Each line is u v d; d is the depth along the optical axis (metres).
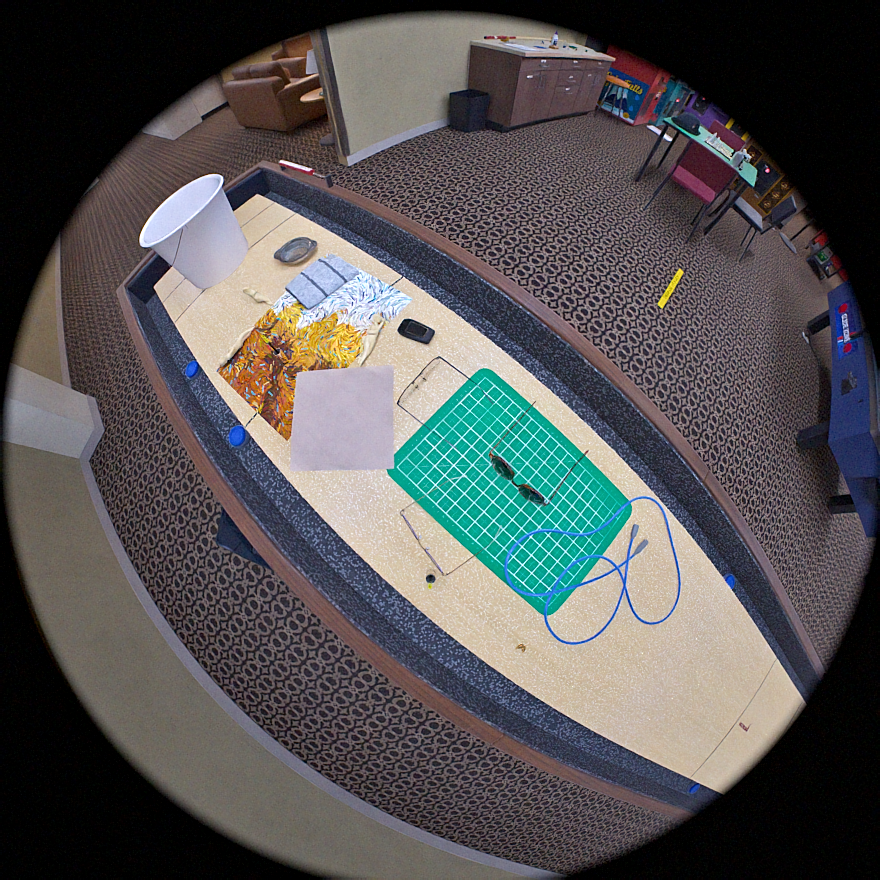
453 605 0.575
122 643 0.792
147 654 0.885
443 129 1.916
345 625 0.517
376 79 1.145
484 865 0.805
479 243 1.599
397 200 1.670
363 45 0.840
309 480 0.613
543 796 1.029
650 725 0.508
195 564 1.247
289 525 0.669
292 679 1.165
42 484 0.810
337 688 1.169
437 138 1.871
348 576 0.666
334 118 1.316
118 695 0.577
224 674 1.142
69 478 1.052
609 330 1.513
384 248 0.815
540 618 0.572
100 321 1.527
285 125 1.752
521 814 0.997
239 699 1.117
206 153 2.002
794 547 1.299
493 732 0.477
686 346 1.524
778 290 1.757
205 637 1.176
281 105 1.505
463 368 0.661
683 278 1.637
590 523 0.605
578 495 0.615
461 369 0.661
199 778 0.563
